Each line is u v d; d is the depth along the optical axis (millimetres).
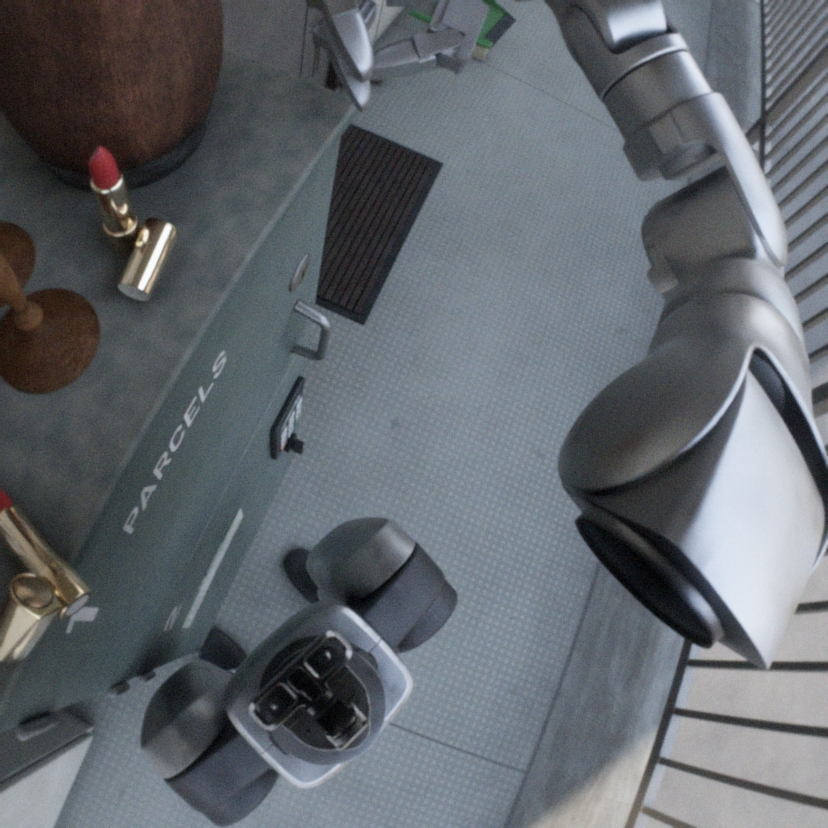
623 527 157
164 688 543
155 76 248
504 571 1273
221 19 274
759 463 149
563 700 1203
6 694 227
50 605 220
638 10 279
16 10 196
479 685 1183
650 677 1255
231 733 448
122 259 306
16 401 270
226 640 1098
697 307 213
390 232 1483
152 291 293
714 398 153
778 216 274
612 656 1255
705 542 135
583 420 195
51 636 272
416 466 1310
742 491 143
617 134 1806
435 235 1518
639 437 161
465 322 1451
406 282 1454
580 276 1572
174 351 296
